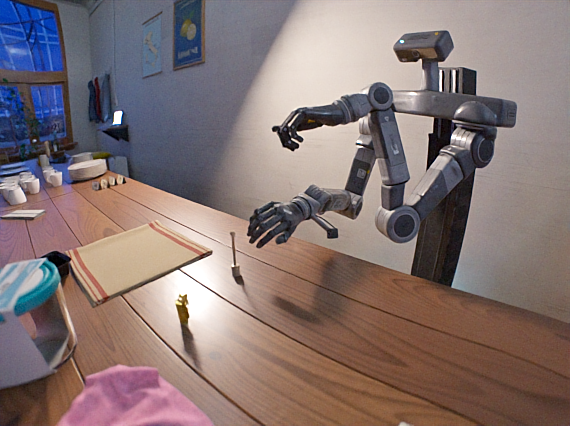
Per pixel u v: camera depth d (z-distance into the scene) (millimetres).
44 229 924
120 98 3835
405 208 677
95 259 727
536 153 1111
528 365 370
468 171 681
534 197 1163
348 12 1524
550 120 1037
